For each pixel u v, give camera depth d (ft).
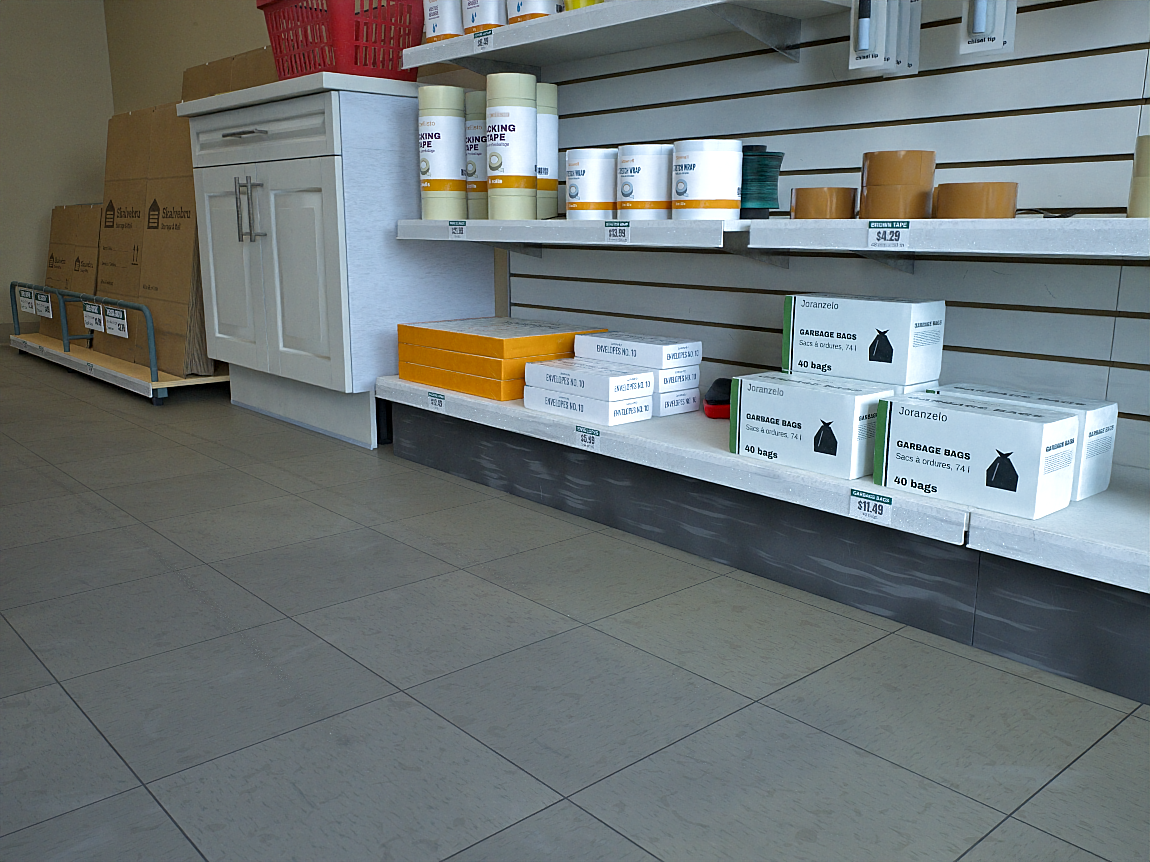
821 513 4.891
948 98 5.376
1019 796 3.253
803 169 6.117
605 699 3.889
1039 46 4.995
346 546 5.711
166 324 10.483
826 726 3.690
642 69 7.056
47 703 3.862
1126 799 3.244
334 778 3.339
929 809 3.176
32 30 14.466
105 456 7.883
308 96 7.699
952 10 5.298
